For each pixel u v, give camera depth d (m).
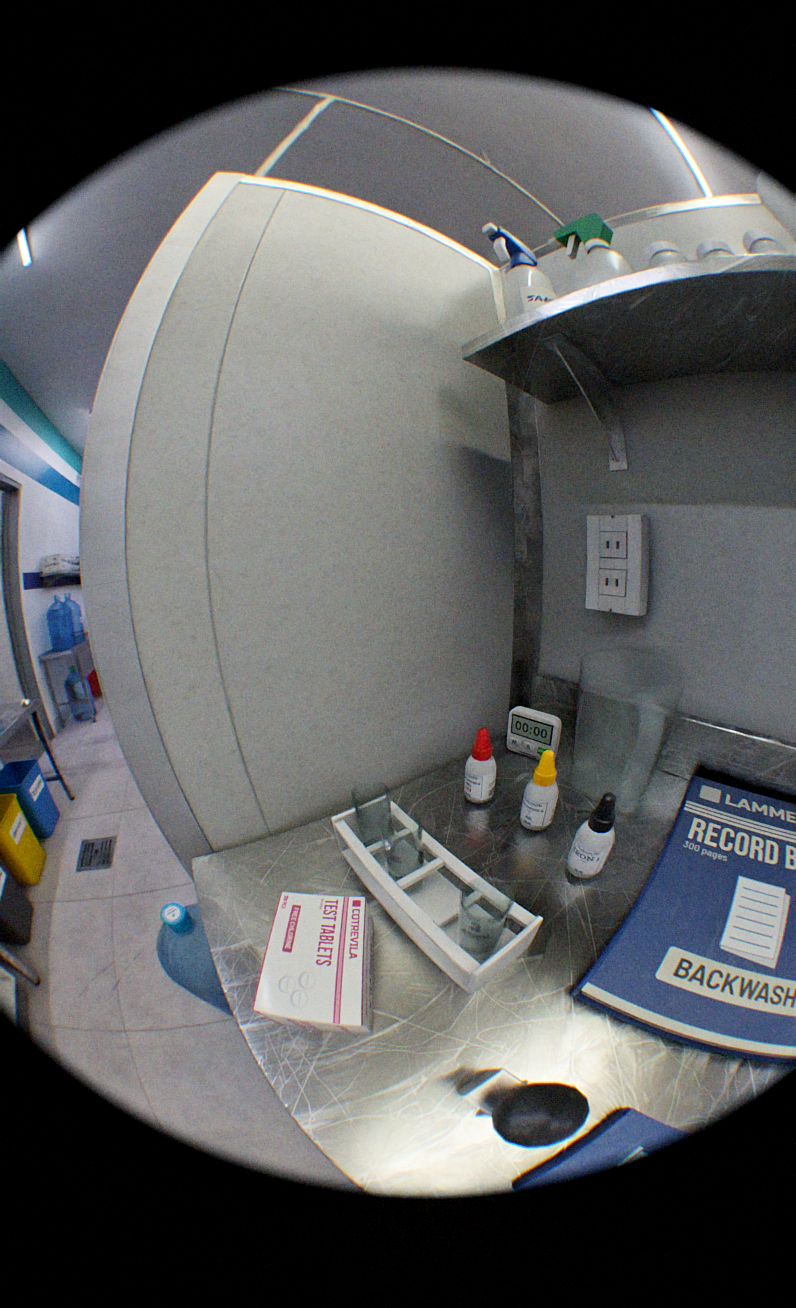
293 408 0.236
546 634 0.463
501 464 0.408
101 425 0.133
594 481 0.358
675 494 0.280
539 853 0.237
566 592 0.425
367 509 0.304
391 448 0.306
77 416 1.305
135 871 0.711
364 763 0.349
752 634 0.235
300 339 0.217
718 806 0.215
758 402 0.163
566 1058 0.054
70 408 1.145
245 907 0.168
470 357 0.272
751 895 0.106
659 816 0.248
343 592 0.304
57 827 0.691
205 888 0.175
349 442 0.277
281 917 0.139
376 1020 0.094
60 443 1.415
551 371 0.285
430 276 0.273
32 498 1.162
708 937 0.094
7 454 0.662
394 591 0.339
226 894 0.175
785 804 0.172
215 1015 0.299
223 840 0.251
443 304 0.298
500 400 0.390
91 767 1.237
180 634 0.217
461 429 0.357
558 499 0.406
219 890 0.177
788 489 0.171
